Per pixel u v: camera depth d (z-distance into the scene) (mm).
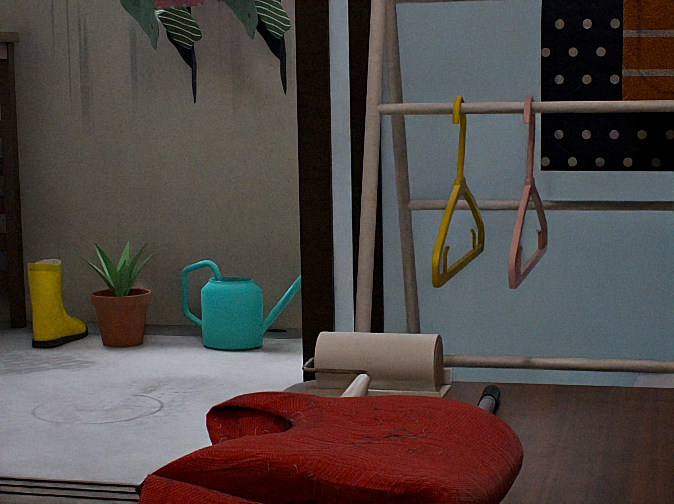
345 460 693
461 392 1174
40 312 3262
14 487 2135
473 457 730
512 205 1664
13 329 3528
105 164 3542
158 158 3506
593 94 1533
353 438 738
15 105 3493
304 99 1940
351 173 1902
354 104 1888
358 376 1116
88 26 3506
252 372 2964
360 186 1901
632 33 1446
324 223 1956
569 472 931
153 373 2972
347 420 769
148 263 3548
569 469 938
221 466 712
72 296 3610
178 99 3473
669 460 955
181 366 3040
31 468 2254
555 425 1057
